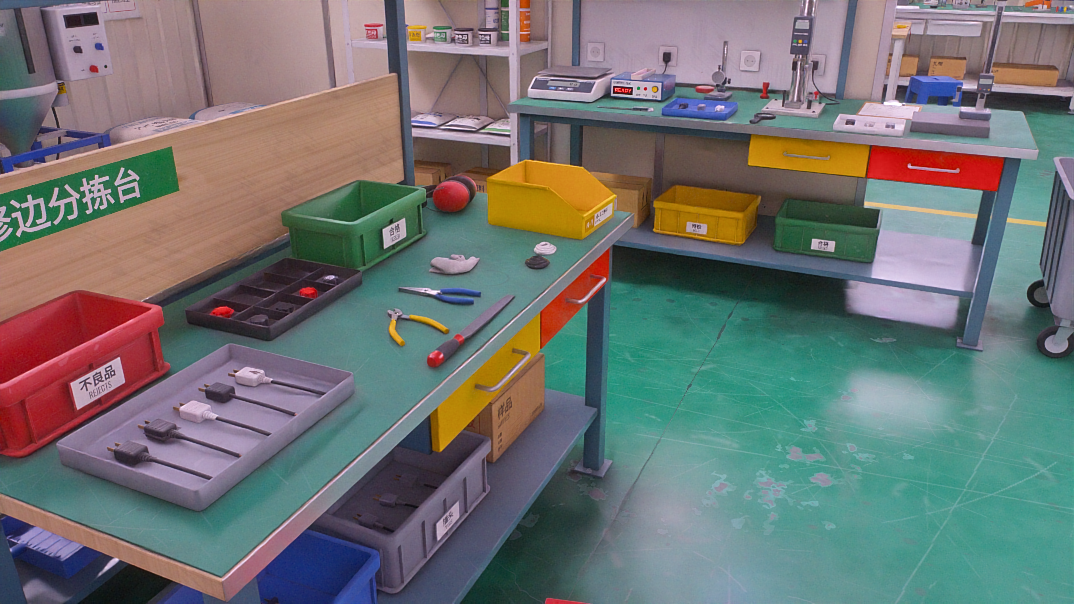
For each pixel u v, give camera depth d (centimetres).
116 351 130.2
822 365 307.6
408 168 241.6
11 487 112.1
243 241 186.7
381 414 129.0
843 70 361.6
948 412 277.5
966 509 231.0
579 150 421.9
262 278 176.4
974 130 299.5
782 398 286.0
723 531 222.8
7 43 338.4
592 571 209.1
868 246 338.1
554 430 227.5
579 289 201.0
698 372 302.9
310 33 475.1
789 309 352.9
